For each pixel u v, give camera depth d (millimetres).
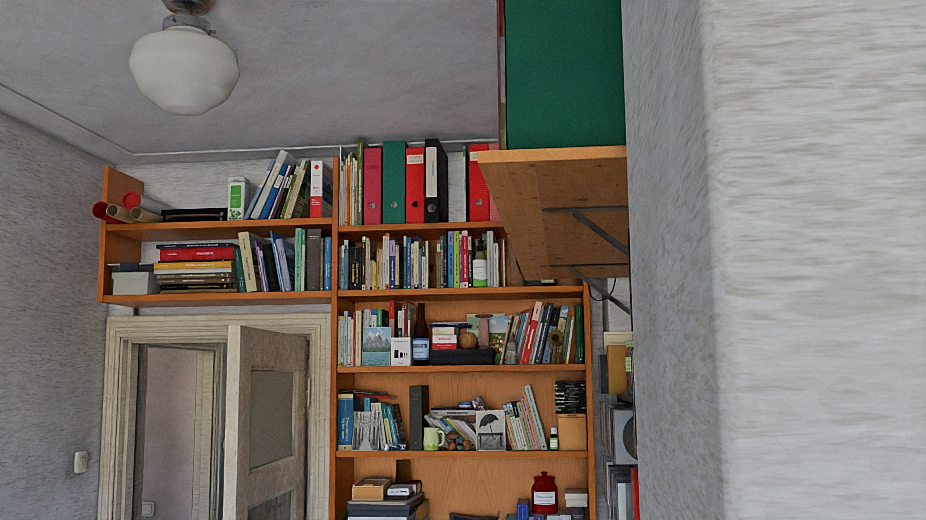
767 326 555
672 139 756
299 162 3448
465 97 2830
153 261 3603
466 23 2240
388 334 3178
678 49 706
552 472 3282
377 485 3068
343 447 3131
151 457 4858
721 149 575
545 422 3310
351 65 2532
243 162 3615
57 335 3225
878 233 555
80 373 3373
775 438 545
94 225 3501
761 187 568
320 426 3413
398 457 3358
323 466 3389
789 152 568
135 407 3633
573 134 1355
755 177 569
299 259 3231
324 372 3439
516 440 3059
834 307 552
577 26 1378
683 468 739
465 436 3127
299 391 3346
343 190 3249
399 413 3249
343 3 2114
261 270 3243
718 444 566
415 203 3412
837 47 574
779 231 562
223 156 3546
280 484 3073
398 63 2520
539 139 1361
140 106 2892
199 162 3638
